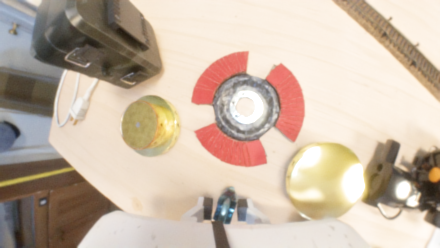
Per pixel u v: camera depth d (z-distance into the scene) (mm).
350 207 116
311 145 138
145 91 210
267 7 184
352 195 117
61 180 877
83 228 1060
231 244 90
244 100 181
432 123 123
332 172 122
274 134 170
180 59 203
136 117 170
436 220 80
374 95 147
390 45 141
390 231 125
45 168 879
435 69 119
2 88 577
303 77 168
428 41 128
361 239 75
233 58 178
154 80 208
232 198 143
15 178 630
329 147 127
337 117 156
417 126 130
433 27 126
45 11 86
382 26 142
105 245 77
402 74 139
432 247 98
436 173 90
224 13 196
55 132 255
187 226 105
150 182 197
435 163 96
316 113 162
